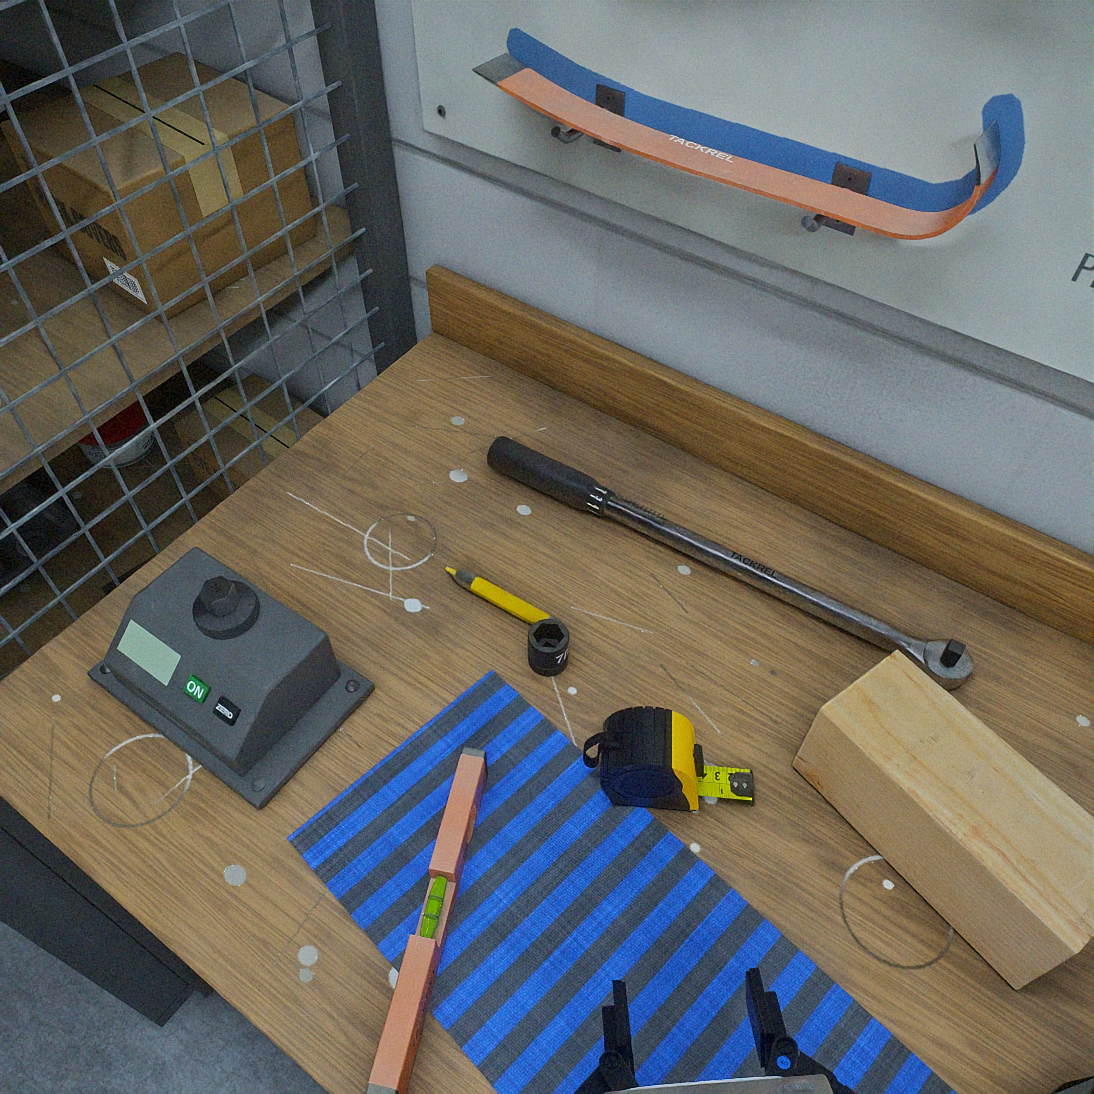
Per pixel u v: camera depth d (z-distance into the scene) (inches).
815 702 29.61
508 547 33.50
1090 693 29.87
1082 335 24.38
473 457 36.31
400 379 39.13
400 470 35.85
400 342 42.34
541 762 28.20
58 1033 56.09
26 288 36.47
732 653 30.74
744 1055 23.27
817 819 27.18
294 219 37.40
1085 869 22.77
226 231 35.17
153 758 28.27
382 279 39.33
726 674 30.24
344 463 36.06
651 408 36.01
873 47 22.80
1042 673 30.33
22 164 34.50
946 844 23.68
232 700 26.75
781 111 25.22
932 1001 24.13
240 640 27.46
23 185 41.15
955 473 30.58
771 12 23.68
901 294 26.66
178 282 34.69
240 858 26.36
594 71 27.80
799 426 32.99
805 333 30.46
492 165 33.71
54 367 33.55
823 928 25.26
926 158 23.78
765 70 24.74
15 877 37.41
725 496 35.10
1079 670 30.41
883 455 31.85
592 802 27.41
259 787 27.19
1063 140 21.69
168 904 25.55
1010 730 29.03
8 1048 55.57
